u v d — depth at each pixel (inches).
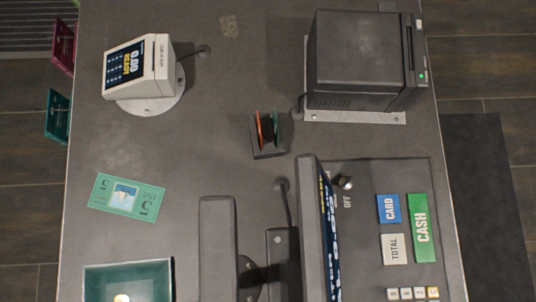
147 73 30.01
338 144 33.71
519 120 73.76
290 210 32.22
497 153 71.92
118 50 32.23
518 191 70.43
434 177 33.27
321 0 37.10
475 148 72.02
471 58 76.60
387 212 30.78
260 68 35.21
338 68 29.48
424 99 34.97
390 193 31.46
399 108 33.33
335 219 27.85
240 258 30.91
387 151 33.70
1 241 65.61
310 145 33.61
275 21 36.41
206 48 35.39
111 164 32.68
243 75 34.99
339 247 30.31
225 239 17.21
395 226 30.83
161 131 33.51
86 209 31.73
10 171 68.49
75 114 33.64
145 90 31.71
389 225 30.84
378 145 33.80
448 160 71.29
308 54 33.84
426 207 30.98
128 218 31.66
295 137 33.75
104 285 30.20
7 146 69.55
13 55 73.74
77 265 30.67
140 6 36.35
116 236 31.29
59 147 69.79
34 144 69.79
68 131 38.88
